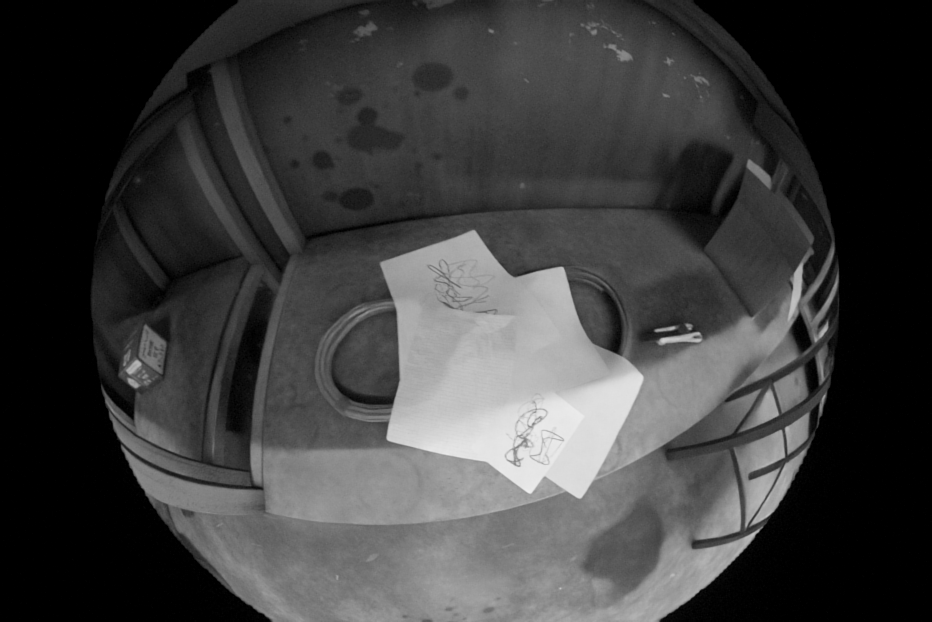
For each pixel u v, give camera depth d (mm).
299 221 513
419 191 531
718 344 359
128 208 207
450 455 281
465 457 279
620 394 308
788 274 253
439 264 472
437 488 255
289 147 370
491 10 238
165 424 224
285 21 124
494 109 404
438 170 497
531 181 556
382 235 526
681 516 283
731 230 424
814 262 423
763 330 369
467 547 312
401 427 287
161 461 106
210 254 488
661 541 258
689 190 615
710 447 272
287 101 296
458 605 229
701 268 491
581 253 498
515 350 345
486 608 223
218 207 349
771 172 444
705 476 326
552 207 630
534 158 505
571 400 308
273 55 210
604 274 464
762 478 230
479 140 455
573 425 296
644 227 574
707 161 511
